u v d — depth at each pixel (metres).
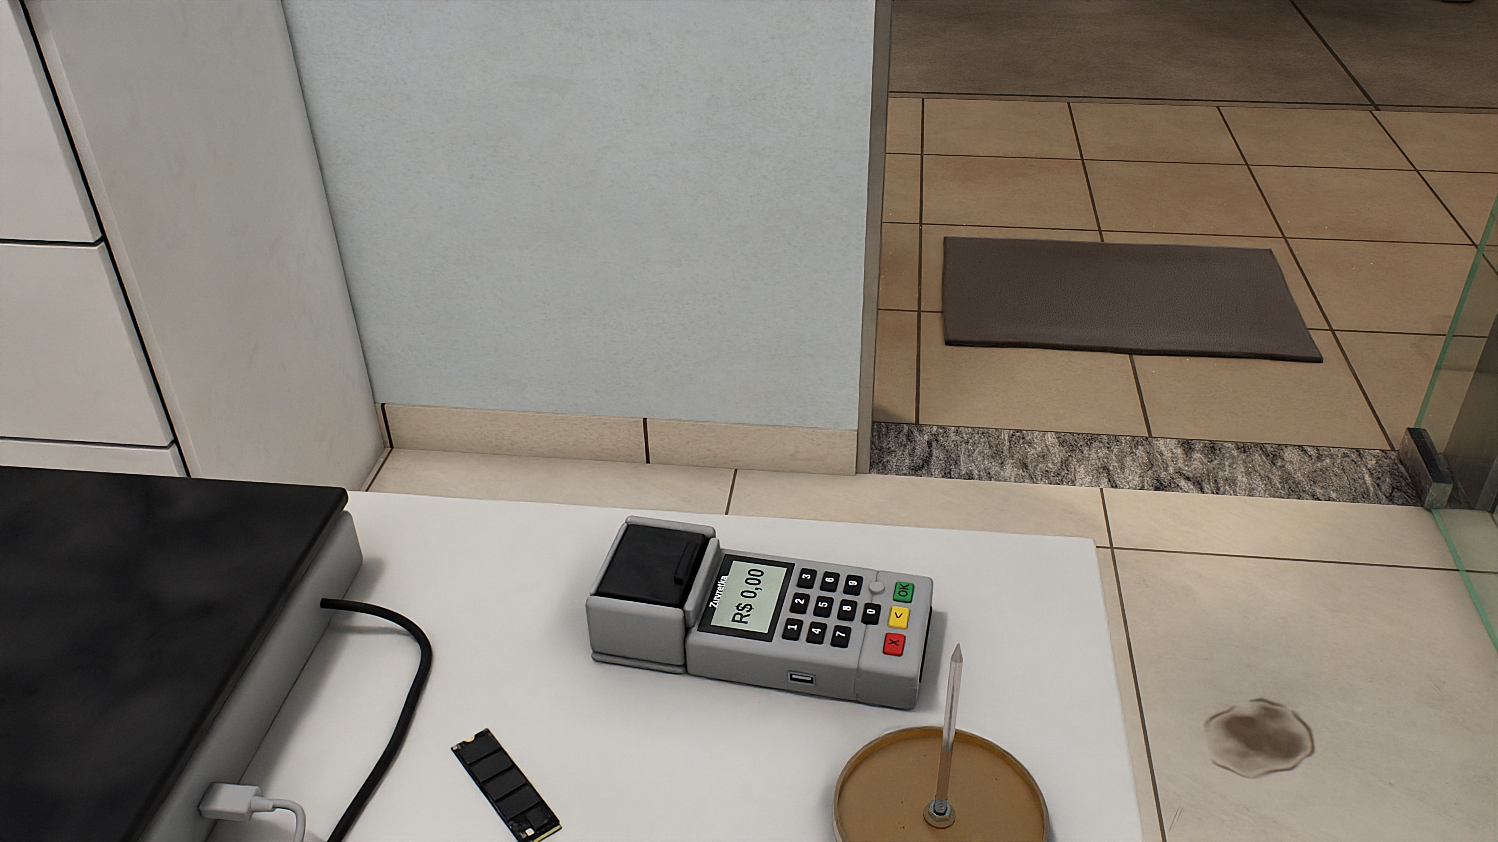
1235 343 2.354
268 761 0.647
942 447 2.112
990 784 0.620
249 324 1.658
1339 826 1.475
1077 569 0.759
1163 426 2.152
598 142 1.770
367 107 1.781
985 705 0.671
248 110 1.625
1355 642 1.722
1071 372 2.298
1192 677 1.673
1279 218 2.811
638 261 1.874
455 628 0.726
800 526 0.797
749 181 1.777
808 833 0.606
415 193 1.852
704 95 1.711
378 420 2.101
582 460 2.097
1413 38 3.820
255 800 0.596
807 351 1.931
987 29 3.955
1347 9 4.068
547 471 2.073
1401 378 2.265
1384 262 2.631
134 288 1.411
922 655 0.674
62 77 1.269
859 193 1.768
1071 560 0.766
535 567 0.768
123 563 0.685
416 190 1.849
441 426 2.092
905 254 2.694
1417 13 4.023
